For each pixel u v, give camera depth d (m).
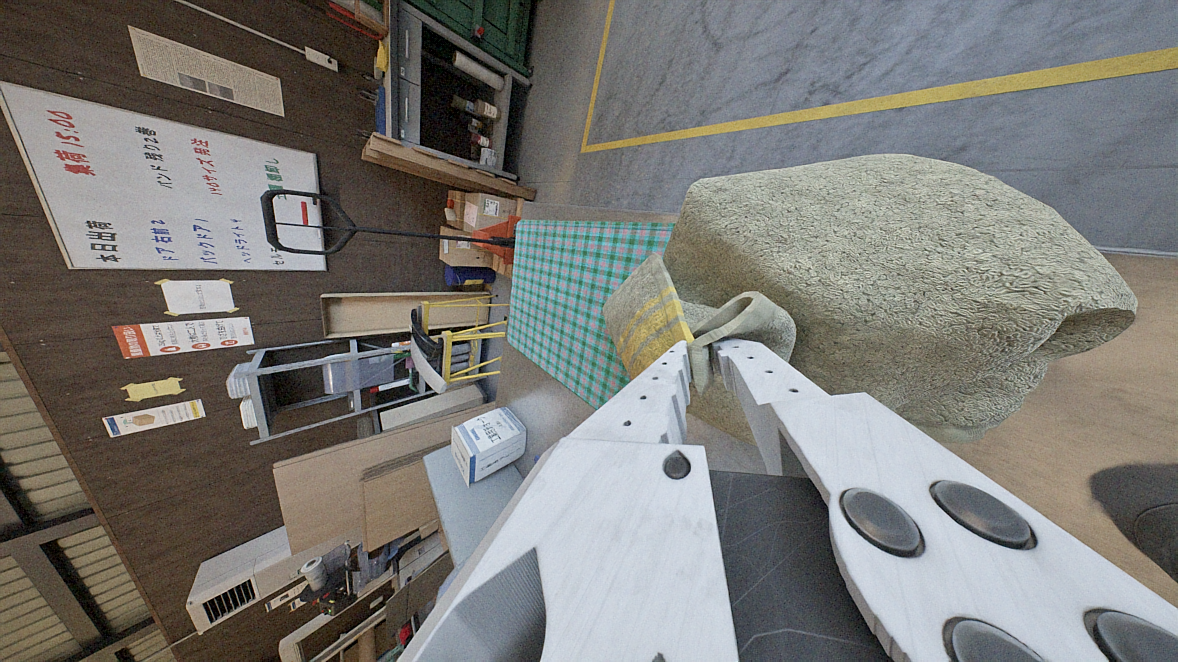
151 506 1.768
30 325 1.268
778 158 0.887
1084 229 0.527
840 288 0.094
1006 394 0.092
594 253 0.249
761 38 0.904
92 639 1.873
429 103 1.964
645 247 0.207
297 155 1.623
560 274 0.291
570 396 0.295
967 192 0.093
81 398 1.436
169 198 1.385
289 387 2.030
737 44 0.958
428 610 2.375
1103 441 0.085
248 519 2.172
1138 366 0.081
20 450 1.438
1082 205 0.527
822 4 0.788
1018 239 0.079
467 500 0.346
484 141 2.016
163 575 1.941
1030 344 0.075
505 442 0.349
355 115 1.732
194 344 1.632
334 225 1.861
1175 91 0.464
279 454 2.149
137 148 1.278
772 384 0.061
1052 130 0.545
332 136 1.698
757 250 0.113
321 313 1.931
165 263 1.450
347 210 1.878
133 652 2.086
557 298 0.297
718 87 1.013
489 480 0.377
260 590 2.152
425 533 2.488
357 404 2.092
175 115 1.317
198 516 1.951
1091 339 0.078
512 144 2.223
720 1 0.992
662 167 1.206
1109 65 0.502
